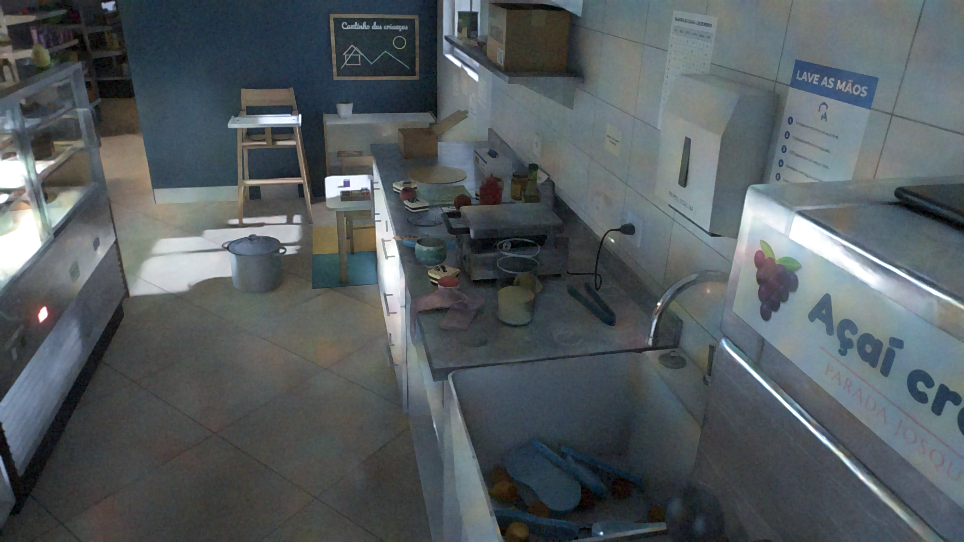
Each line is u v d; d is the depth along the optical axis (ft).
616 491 5.435
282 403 9.695
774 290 1.971
